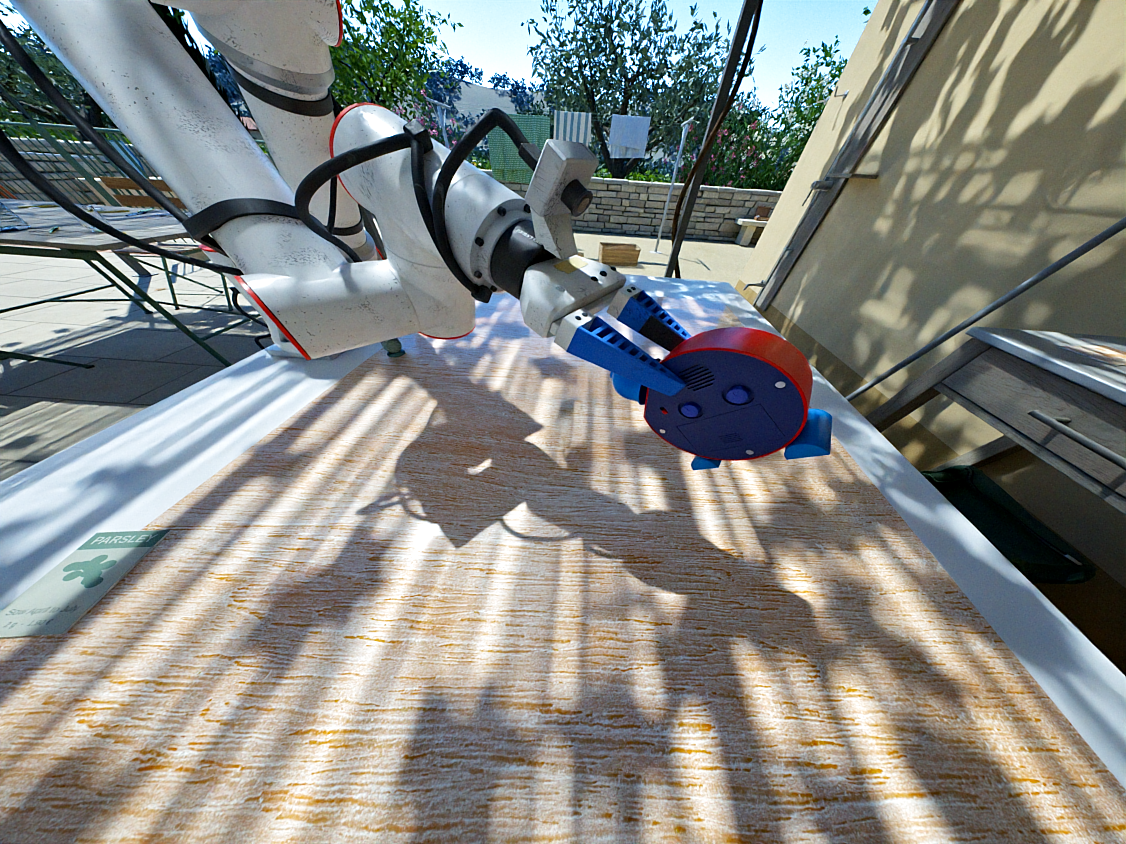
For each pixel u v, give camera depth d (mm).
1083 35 801
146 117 194
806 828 203
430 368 620
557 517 373
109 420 1321
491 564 325
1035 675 277
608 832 197
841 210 1545
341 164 180
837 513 401
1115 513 685
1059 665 284
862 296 1378
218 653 255
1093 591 703
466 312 319
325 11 290
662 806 207
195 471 396
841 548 362
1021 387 528
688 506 396
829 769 224
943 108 1119
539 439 477
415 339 714
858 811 210
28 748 211
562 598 303
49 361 1485
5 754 208
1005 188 926
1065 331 782
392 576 310
